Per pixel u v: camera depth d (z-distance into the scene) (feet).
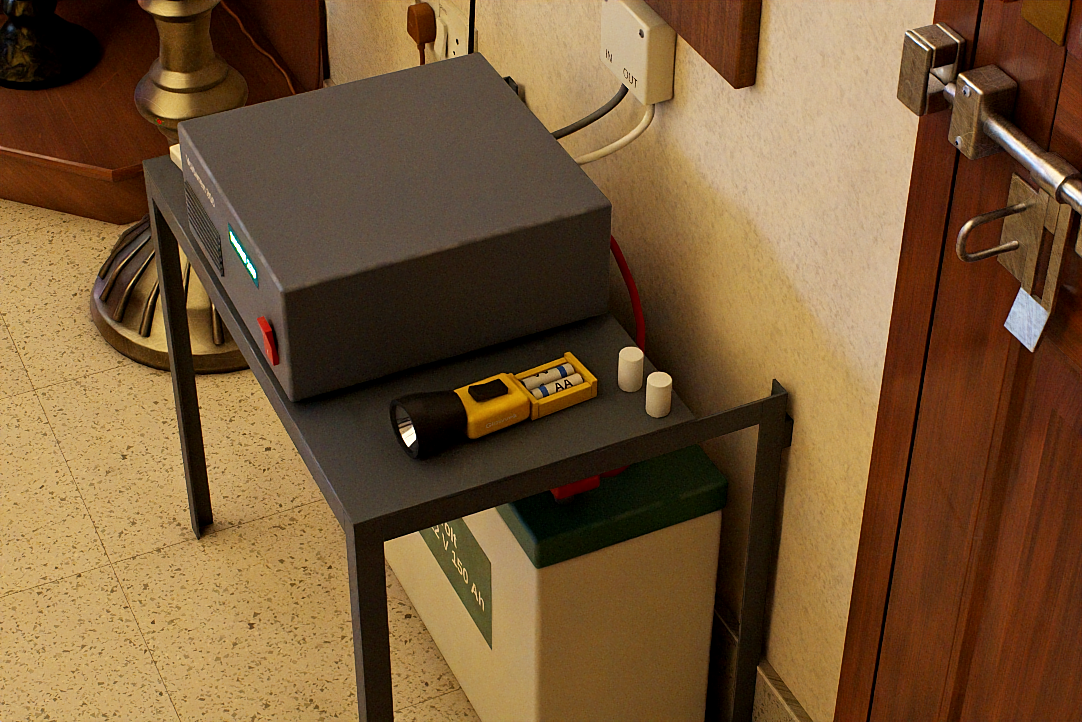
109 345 8.617
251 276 5.750
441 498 5.499
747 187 5.823
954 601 5.115
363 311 5.650
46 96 9.573
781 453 6.002
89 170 9.127
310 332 5.612
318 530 7.762
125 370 8.490
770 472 6.030
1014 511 4.805
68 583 7.538
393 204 5.801
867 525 5.431
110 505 7.862
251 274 5.743
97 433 8.184
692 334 6.436
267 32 9.965
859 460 5.645
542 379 5.790
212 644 7.308
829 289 5.541
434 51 7.842
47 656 7.259
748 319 6.044
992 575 4.985
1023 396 4.647
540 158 5.986
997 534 4.912
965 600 5.075
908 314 4.948
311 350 5.651
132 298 8.507
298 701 7.104
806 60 5.326
